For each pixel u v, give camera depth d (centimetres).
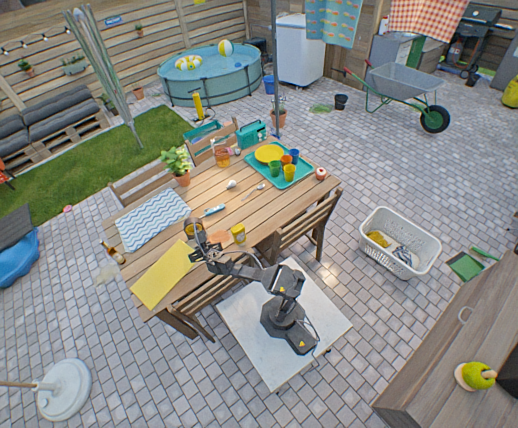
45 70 338.3
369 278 188.8
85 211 263.9
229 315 113.8
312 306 113.1
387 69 315.7
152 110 393.6
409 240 194.2
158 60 440.0
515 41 316.3
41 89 349.1
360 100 365.1
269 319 106.3
